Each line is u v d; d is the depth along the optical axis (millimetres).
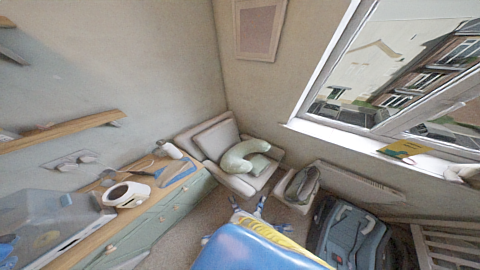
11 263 197
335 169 948
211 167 1005
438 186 672
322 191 1361
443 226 770
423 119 641
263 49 640
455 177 577
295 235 1048
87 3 374
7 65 339
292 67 638
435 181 662
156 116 748
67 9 356
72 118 489
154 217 686
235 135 1221
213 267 206
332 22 450
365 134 856
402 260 912
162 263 906
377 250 819
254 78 820
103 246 505
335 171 941
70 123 467
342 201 1021
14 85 362
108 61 474
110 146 651
